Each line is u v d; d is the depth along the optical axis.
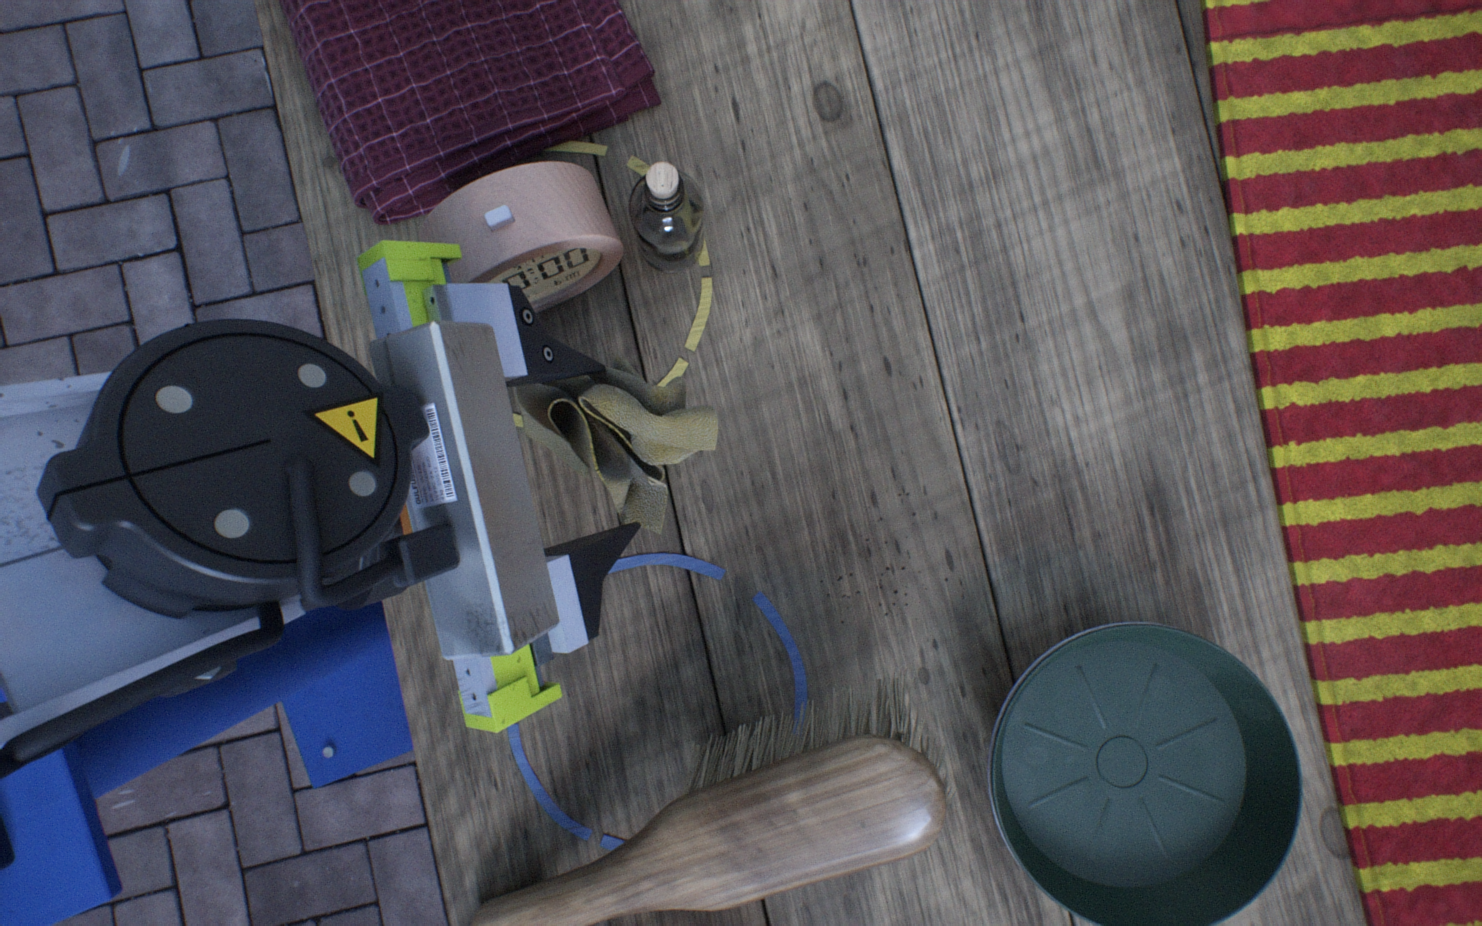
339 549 0.162
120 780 0.580
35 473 0.162
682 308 0.448
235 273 1.259
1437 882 0.430
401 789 1.228
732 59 0.453
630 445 0.337
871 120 0.451
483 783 0.438
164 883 1.224
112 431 0.141
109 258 1.262
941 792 0.329
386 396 0.183
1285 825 0.389
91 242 1.263
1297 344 0.441
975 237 0.449
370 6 0.429
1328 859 0.435
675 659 0.440
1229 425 0.444
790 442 0.445
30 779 0.454
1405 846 0.431
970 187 0.450
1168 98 0.451
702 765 0.417
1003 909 0.434
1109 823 0.406
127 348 1.256
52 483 0.133
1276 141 0.446
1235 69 0.447
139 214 1.266
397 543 0.178
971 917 0.434
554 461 0.445
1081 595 0.441
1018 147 0.450
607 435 0.343
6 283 1.262
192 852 1.227
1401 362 0.440
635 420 0.323
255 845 1.226
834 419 0.445
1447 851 0.431
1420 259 0.442
